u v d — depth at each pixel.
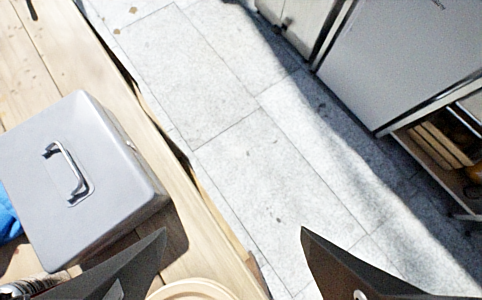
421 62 0.866
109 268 0.076
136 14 1.648
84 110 0.339
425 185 1.270
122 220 0.292
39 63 0.471
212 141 1.351
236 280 0.350
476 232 1.141
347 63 1.171
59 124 0.332
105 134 0.327
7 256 0.360
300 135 1.362
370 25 0.950
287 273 1.137
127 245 0.365
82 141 0.324
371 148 1.336
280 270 1.141
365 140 1.352
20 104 0.442
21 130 0.329
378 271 0.074
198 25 1.616
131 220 0.311
